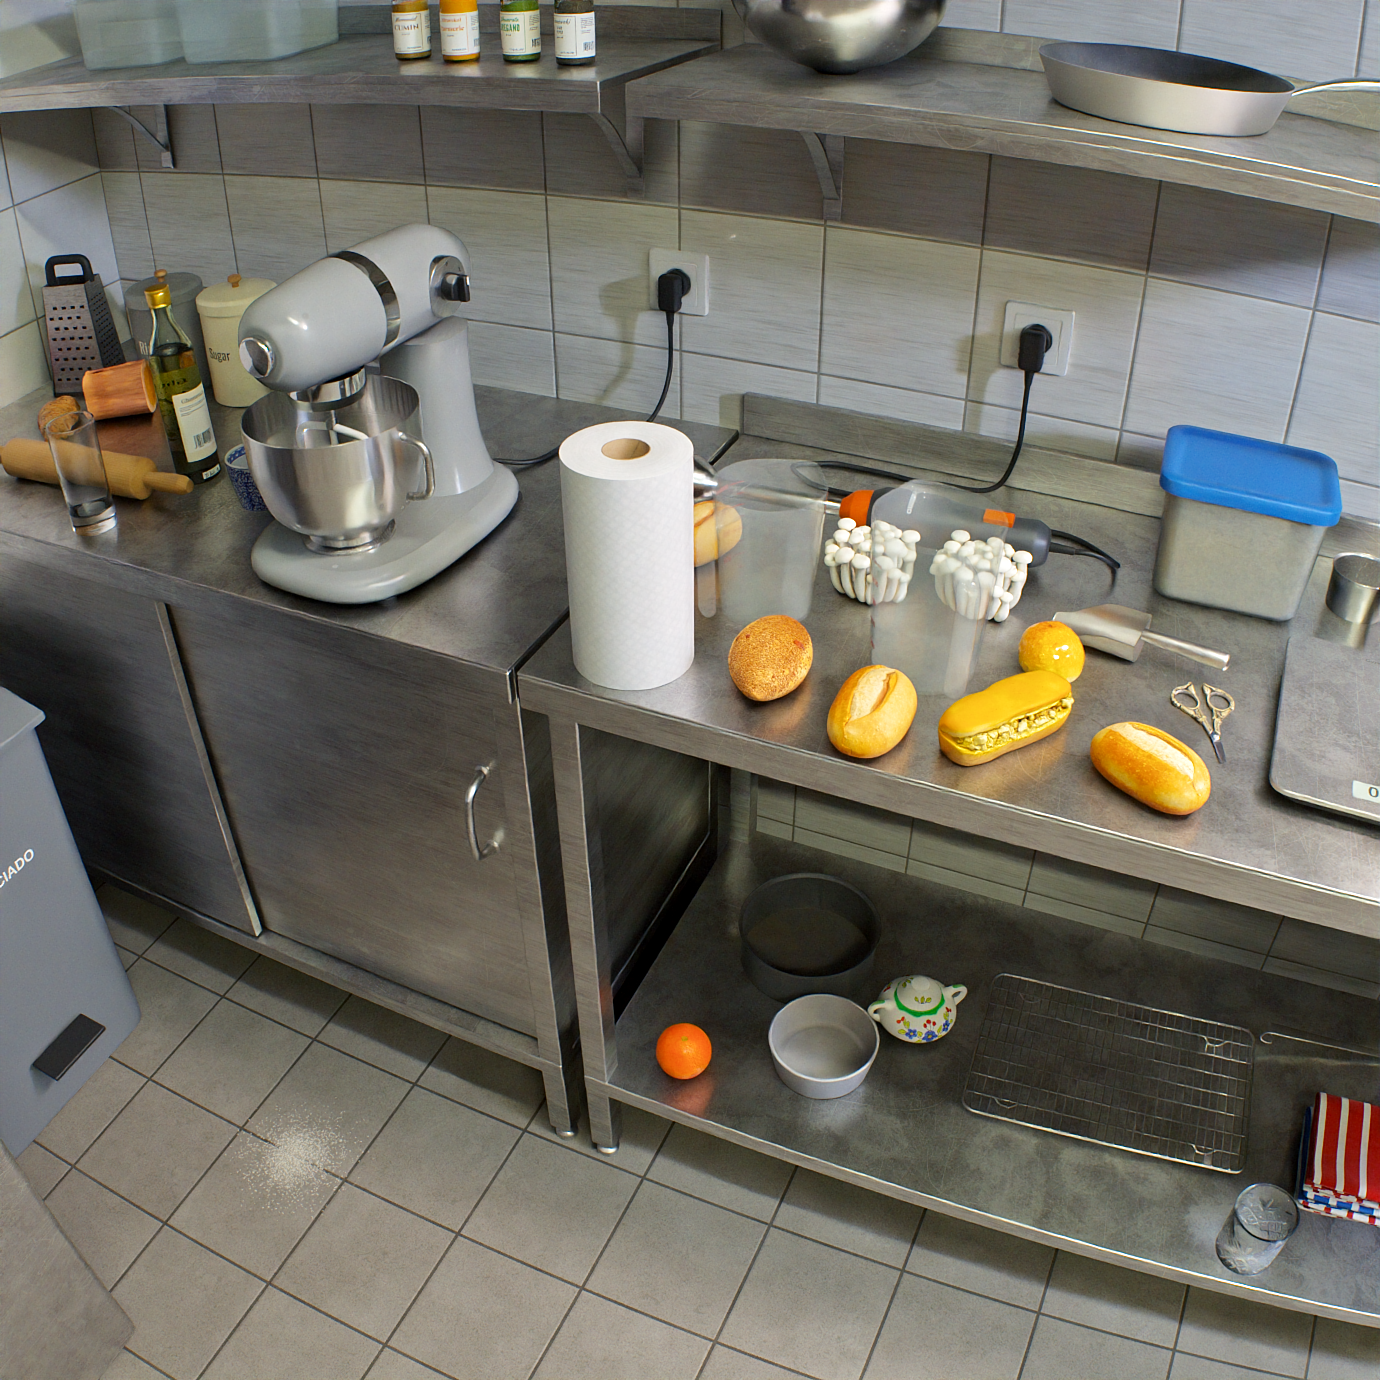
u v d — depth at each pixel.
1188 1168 1.535
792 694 1.229
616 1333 1.560
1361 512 1.423
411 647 1.304
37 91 1.486
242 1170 1.749
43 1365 1.293
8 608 1.686
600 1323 1.572
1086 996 1.787
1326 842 1.046
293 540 1.408
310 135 1.742
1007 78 1.253
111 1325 1.417
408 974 1.780
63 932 1.752
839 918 1.922
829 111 1.122
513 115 1.601
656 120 1.528
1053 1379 1.486
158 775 1.740
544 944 1.550
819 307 1.582
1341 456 1.399
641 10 1.445
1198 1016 1.746
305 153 1.763
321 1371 1.492
